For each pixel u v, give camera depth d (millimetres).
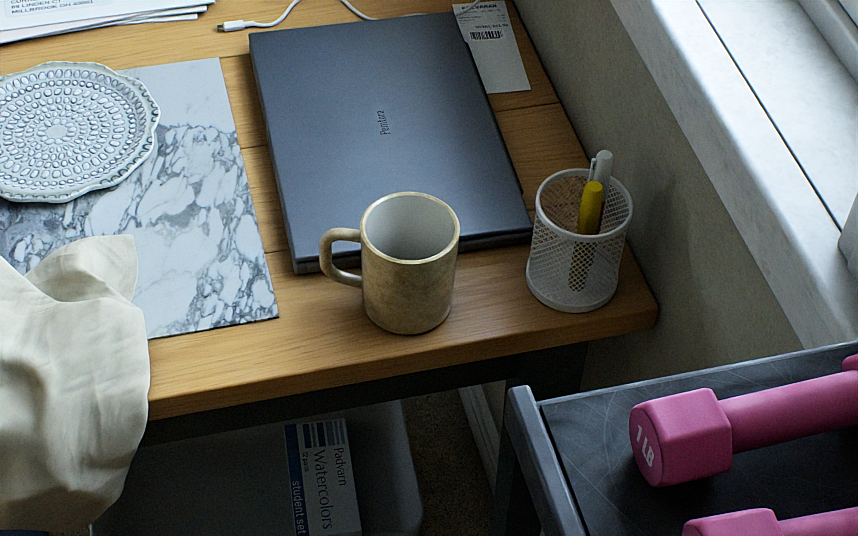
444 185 1221
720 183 970
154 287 1155
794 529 580
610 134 1223
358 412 1993
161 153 1268
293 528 1856
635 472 635
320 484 1859
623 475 633
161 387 1087
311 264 1165
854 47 928
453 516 1879
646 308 1165
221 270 1171
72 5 1399
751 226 931
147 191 1233
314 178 1221
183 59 1366
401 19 1383
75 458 1076
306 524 1816
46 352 1069
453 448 1956
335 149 1248
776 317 948
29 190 1210
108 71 1324
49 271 1148
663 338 1175
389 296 1096
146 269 1169
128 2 1406
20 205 1215
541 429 632
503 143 1267
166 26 1401
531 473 628
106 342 1078
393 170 1232
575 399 662
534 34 1401
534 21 1394
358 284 1139
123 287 1152
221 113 1309
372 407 2000
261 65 1325
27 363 1063
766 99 917
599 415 656
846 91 926
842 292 800
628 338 1267
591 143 1279
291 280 1170
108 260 1172
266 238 1203
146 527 1848
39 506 1099
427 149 1253
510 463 1386
